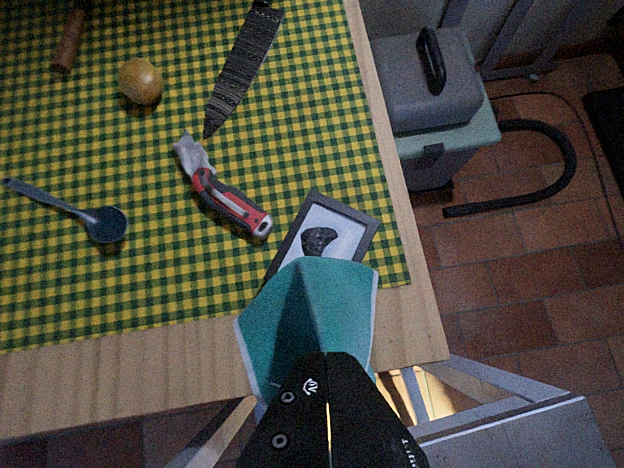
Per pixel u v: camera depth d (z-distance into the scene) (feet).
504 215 3.906
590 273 3.710
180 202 1.248
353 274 0.993
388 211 1.219
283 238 1.202
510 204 3.843
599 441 0.915
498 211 3.920
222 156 1.292
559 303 3.637
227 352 1.111
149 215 1.237
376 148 1.285
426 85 2.530
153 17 1.475
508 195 3.967
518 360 3.498
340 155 1.281
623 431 3.309
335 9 1.462
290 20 1.453
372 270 1.070
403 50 2.616
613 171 3.959
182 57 1.416
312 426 0.433
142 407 1.074
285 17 1.458
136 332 1.135
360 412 0.451
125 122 1.342
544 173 4.029
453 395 3.429
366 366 0.852
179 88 1.377
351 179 1.255
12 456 3.382
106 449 3.379
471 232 3.864
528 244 3.812
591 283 3.682
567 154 3.997
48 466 3.352
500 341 3.550
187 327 1.135
